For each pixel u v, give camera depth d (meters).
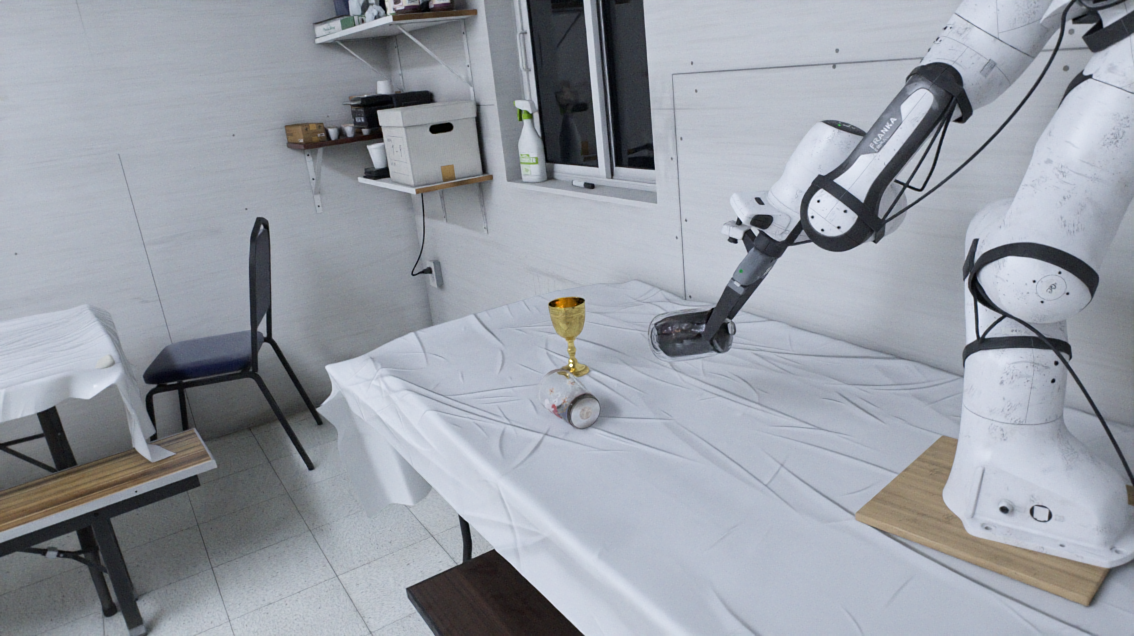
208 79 2.976
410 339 1.902
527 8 2.515
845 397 1.366
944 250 1.350
